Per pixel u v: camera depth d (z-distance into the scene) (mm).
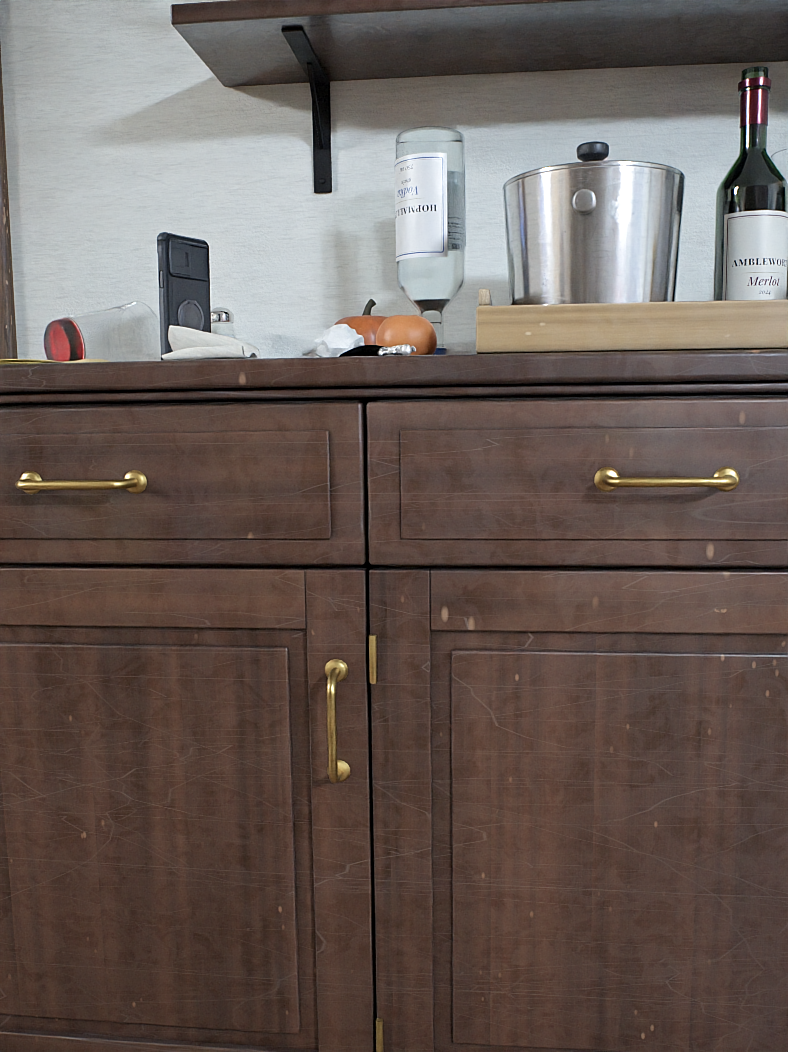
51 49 1227
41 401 845
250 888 881
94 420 835
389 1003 879
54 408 838
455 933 865
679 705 815
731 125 1153
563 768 834
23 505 849
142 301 1259
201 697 861
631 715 821
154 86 1220
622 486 760
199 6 998
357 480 817
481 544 813
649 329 786
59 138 1241
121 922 900
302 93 1201
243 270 1239
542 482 798
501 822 846
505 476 800
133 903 896
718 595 798
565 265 884
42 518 849
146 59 1216
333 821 861
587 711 825
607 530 797
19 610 866
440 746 848
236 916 886
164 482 832
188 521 835
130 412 830
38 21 1224
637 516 793
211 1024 904
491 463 800
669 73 1152
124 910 898
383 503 817
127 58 1218
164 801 878
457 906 861
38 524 850
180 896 889
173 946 897
